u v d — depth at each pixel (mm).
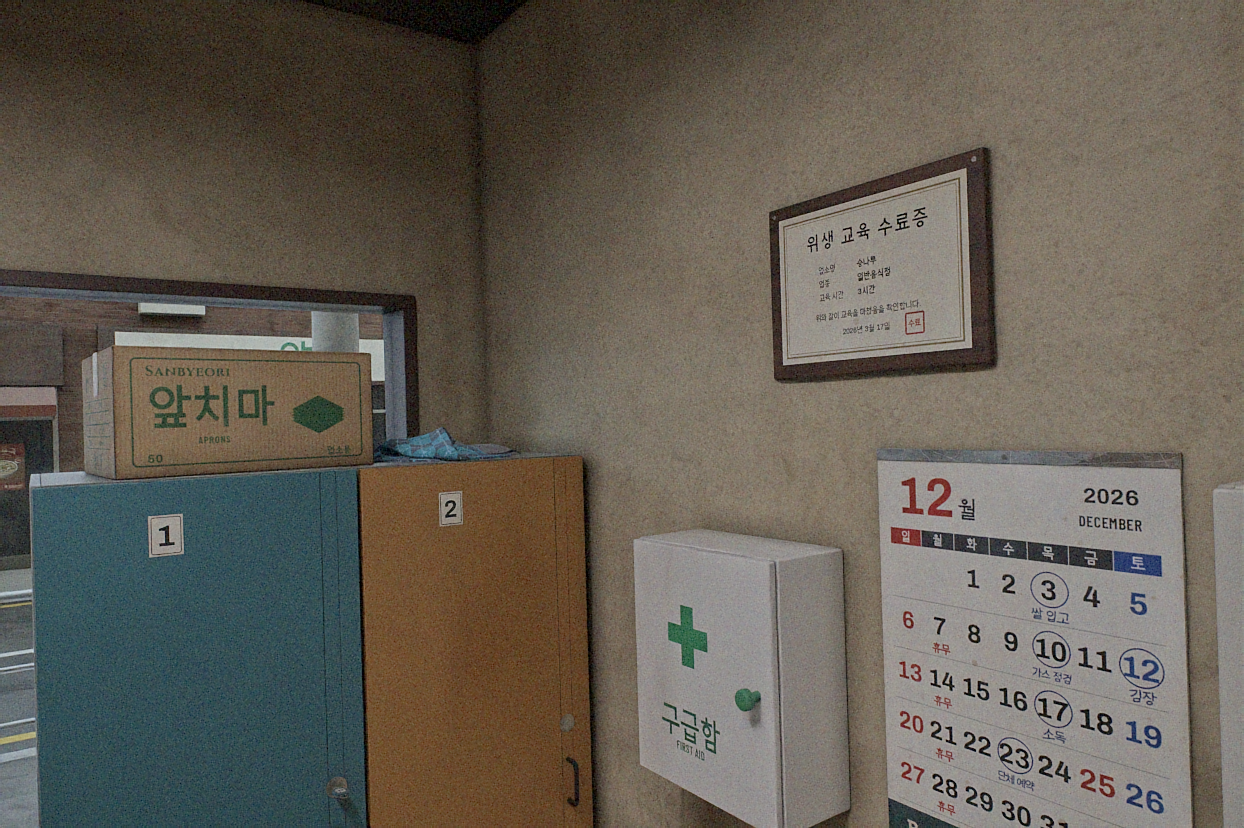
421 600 1437
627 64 1525
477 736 1493
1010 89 932
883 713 1091
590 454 1655
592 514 1654
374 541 1392
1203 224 781
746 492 1293
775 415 1239
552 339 1767
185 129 1660
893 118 1059
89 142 1565
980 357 954
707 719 1162
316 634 1334
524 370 1871
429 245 1955
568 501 1615
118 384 1217
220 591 1254
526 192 1845
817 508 1176
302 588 1323
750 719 1092
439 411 1961
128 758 1180
